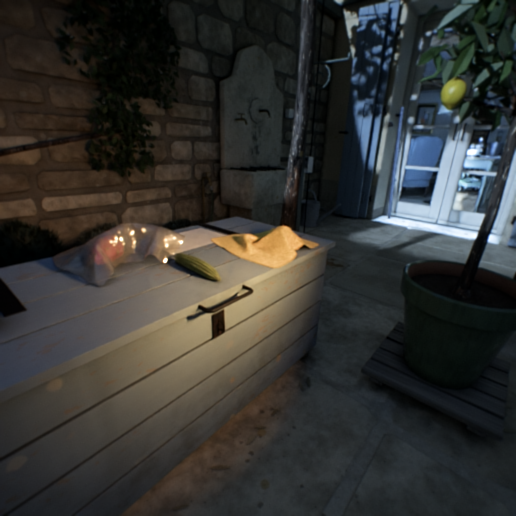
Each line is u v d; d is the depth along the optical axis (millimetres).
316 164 3857
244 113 2629
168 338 648
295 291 1029
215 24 2259
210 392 815
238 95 2525
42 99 1613
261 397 1082
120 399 595
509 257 2618
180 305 646
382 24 2984
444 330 942
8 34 1454
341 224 3481
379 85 3221
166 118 2184
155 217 2319
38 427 486
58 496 548
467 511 757
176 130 2255
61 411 509
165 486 789
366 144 3399
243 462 857
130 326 567
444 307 901
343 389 1135
